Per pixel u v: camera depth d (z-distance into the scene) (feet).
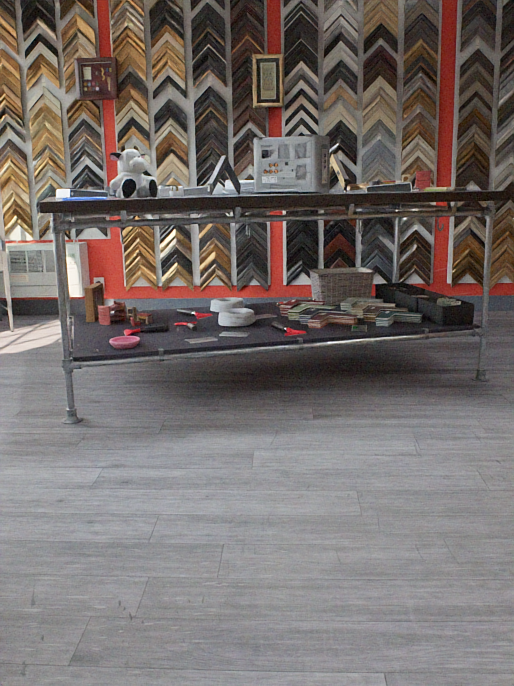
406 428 8.350
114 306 10.684
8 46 14.621
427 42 14.195
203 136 14.854
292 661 4.318
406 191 9.539
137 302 15.910
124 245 15.514
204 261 15.586
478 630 4.569
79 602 4.972
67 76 14.723
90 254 15.719
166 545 5.755
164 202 8.304
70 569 5.408
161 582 5.216
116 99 14.663
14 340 13.480
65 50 14.583
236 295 15.774
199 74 14.632
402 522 6.063
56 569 5.409
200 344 9.213
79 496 6.686
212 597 5.016
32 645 4.499
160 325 10.056
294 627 4.655
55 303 16.015
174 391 10.006
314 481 6.935
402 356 11.722
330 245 15.244
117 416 8.976
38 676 4.206
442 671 4.190
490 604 4.849
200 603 4.945
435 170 14.855
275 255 15.511
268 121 14.830
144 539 5.858
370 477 7.000
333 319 10.351
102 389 10.164
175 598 5.010
